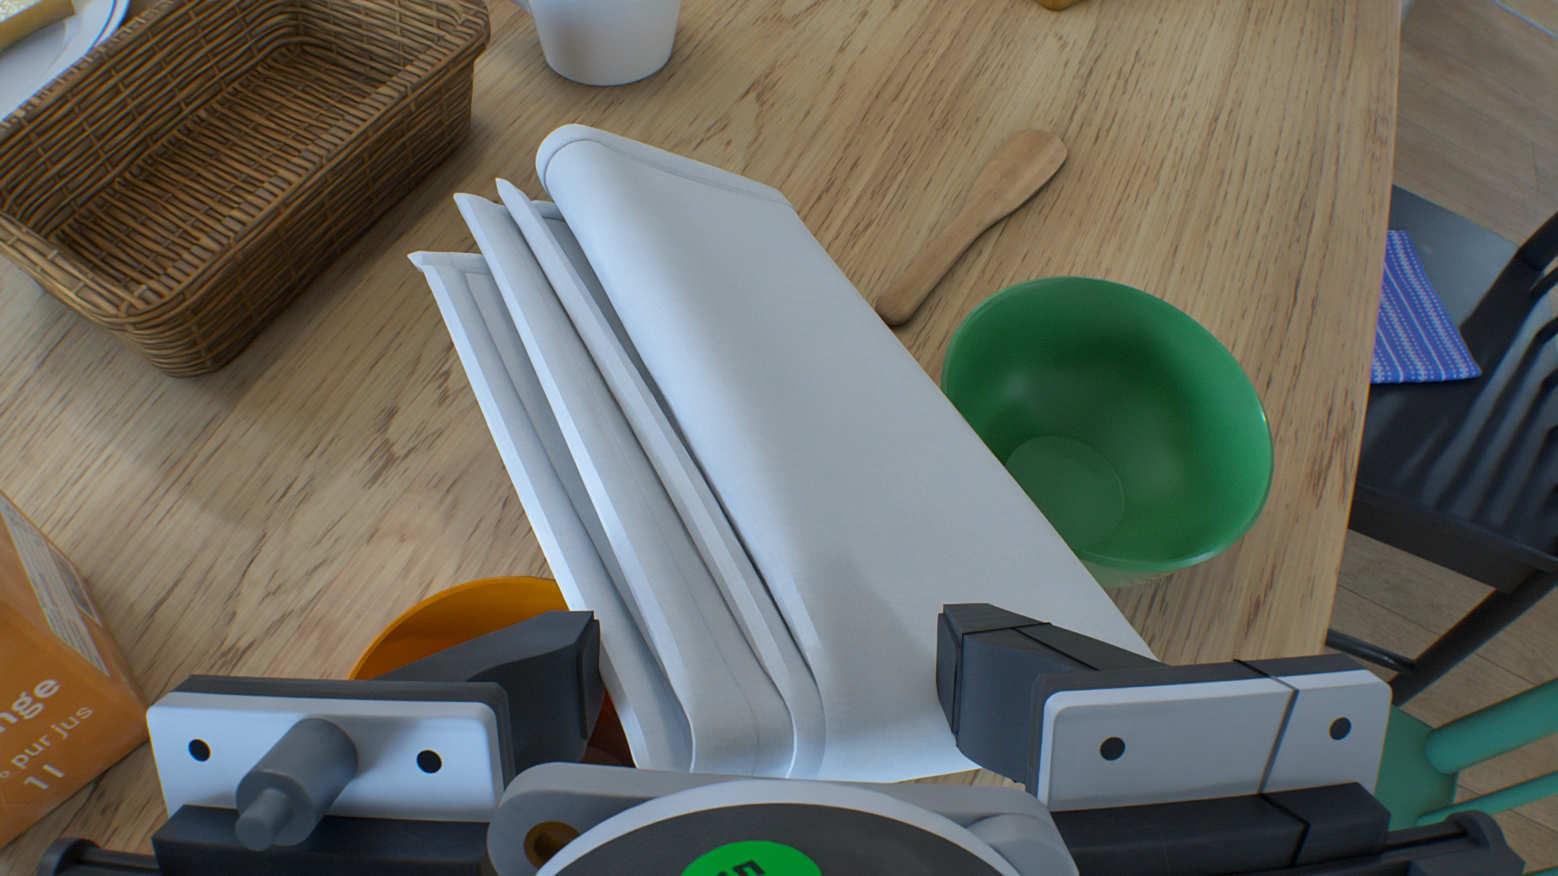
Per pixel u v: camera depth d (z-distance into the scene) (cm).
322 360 35.9
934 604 20.5
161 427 33.7
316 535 32.1
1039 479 34.9
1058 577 23.5
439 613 21.4
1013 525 24.4
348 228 37.7
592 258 27.9
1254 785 11.0
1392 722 62.8
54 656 22.5
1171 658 32.3
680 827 7.8
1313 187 46.2
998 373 34.8
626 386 23.5
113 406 34.0
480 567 32.1
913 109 46.1
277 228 32.8
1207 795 11.0
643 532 18.8
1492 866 9.7
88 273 29.7
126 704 26.1
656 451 21.7
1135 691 11.0
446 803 10.9
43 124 34.6
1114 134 46.6
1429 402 78.6
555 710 16.0
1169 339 33.6
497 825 9.0
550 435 23.8
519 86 44.8
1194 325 32.8
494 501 33.4
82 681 23.9
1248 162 46.7
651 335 24.3
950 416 27.5
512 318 27.5
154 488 32.4
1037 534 24.5
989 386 34.7
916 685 18.2
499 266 27.6
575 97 44.6
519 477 21.7
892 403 27.1
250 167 39.9
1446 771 60.6
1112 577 28.8
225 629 30.1
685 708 15.6
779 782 8.3
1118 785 10.9
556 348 24.0
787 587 18.4
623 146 32.4
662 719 17.2
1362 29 55.7
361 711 10.7
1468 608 120.3
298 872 10.2
